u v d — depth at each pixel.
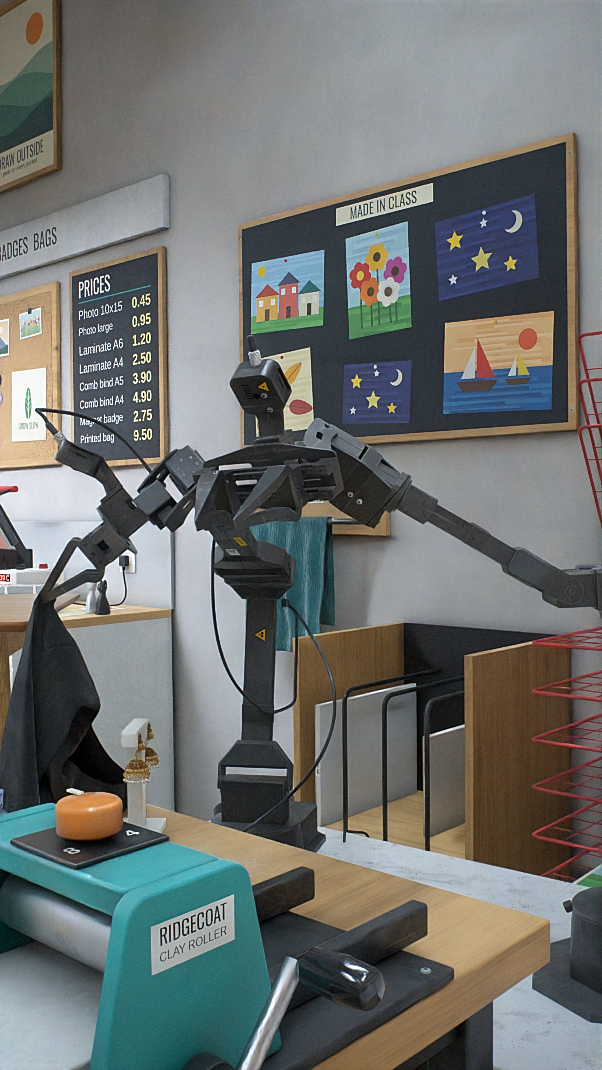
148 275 3.497
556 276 2.469
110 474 1.108
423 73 2.738
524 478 2.568
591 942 1.042
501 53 2.576
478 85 2.624
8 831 0.631
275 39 3.100
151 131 3.503
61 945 0.598
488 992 0.746
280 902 0.806
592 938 1.041
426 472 2.769
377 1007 0.653
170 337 3.463
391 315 2.806
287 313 3.067
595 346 2.429
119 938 0.516
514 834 2.289
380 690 2.652
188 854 0.587
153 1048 0.527
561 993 1.034
